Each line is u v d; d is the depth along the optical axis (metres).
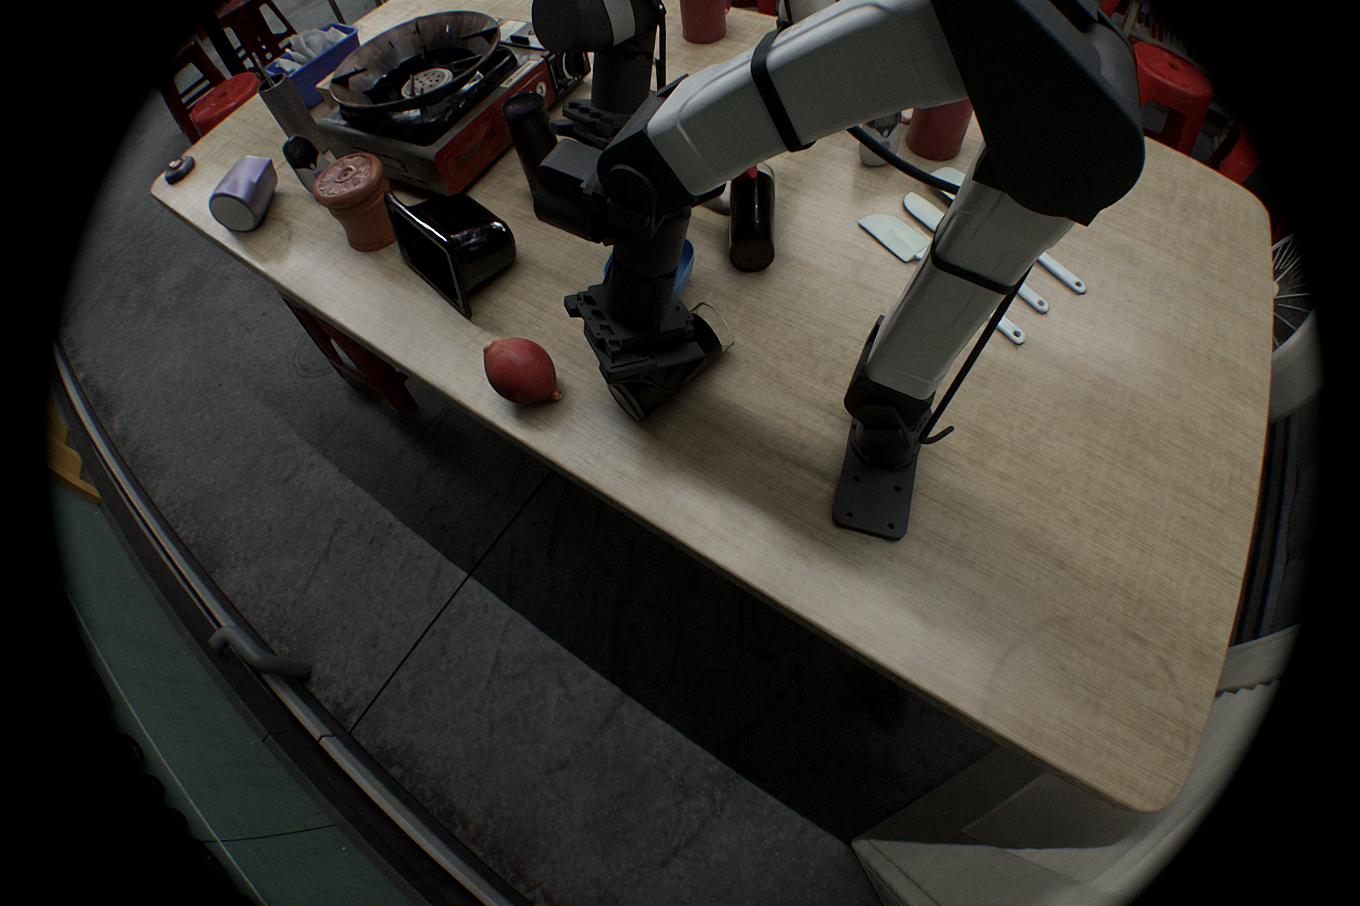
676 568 1.291
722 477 0.575
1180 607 0.475
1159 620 0.473
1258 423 0.548
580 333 0.675
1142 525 0.514
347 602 1.313
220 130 1.015
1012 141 0.226
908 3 0.209
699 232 0.735
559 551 1.332
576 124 0.518
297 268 0.779
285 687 1.162
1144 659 0.459
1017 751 0.460
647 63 0.497
